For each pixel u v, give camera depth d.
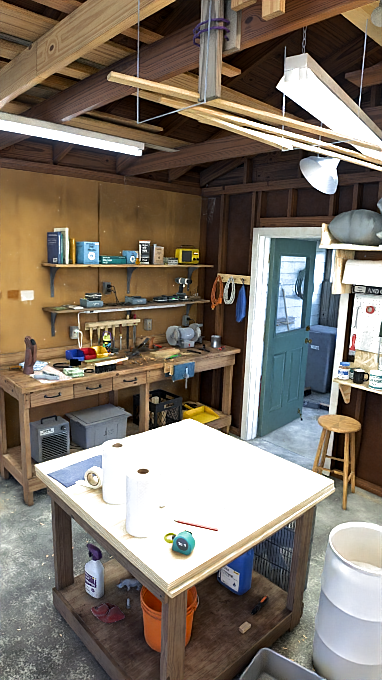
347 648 1.744
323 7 1.113
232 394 4.650
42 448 3.252
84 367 3.476
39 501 3.209
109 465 1.740
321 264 6.332
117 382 3.471
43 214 3.462
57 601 2.168
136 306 3.932
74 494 1.826
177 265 4.136
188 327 4.378
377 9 1.043
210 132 3.778
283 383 4.677
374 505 3.305
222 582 2.276
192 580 1.412
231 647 1.896
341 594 1.740
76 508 1.780
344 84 3.330
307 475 2.057
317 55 2.933
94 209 3.757
